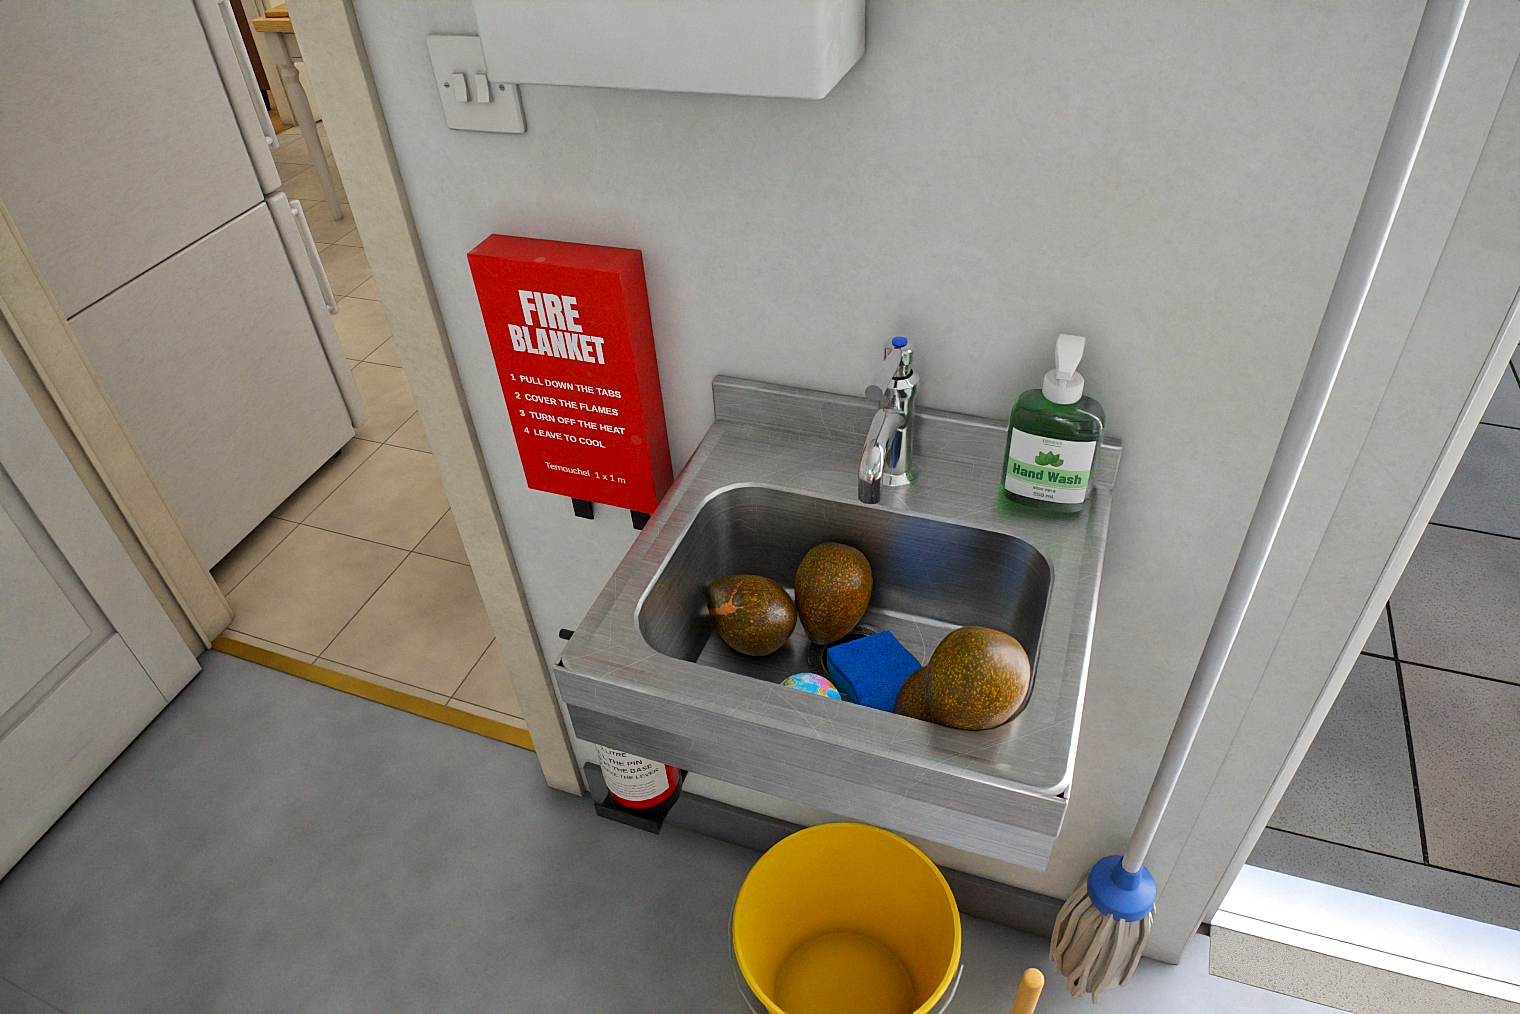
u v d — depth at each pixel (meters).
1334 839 1.519
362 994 1.423
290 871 1.586
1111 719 1.103
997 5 0.678
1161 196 0.721
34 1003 1.423
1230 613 0.836
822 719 0.709
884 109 0.754
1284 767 1.056
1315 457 0.810
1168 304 0.773
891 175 0.787
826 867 1.372
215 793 1.711
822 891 1.400
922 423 0.916
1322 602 0.902
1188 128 0.684
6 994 1.434
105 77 1.672
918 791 0.697
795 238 0.855
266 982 1.441
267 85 4.691
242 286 2.058
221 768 1.752
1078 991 1.255
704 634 0.939
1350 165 0.660
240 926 1.513
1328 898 1.444
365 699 1.862
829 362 0.927
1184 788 1.134
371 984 1.434
